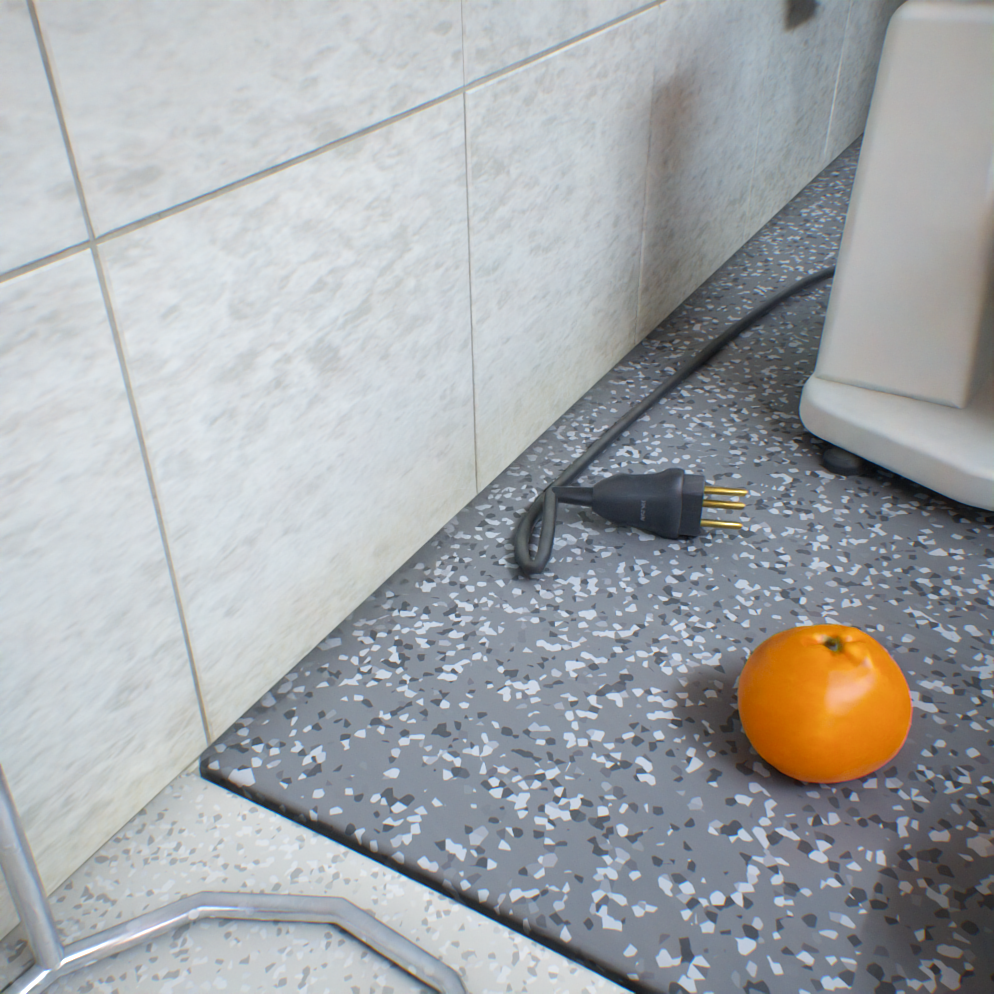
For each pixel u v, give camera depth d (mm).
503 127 487
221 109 339
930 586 494
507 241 518
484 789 400
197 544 382
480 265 502
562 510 551
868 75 1037
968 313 536
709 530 534
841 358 580
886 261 544
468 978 340
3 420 301
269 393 393
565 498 527
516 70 486
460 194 471
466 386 521
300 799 399
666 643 465
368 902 362
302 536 435
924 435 541
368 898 364
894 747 385
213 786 406
